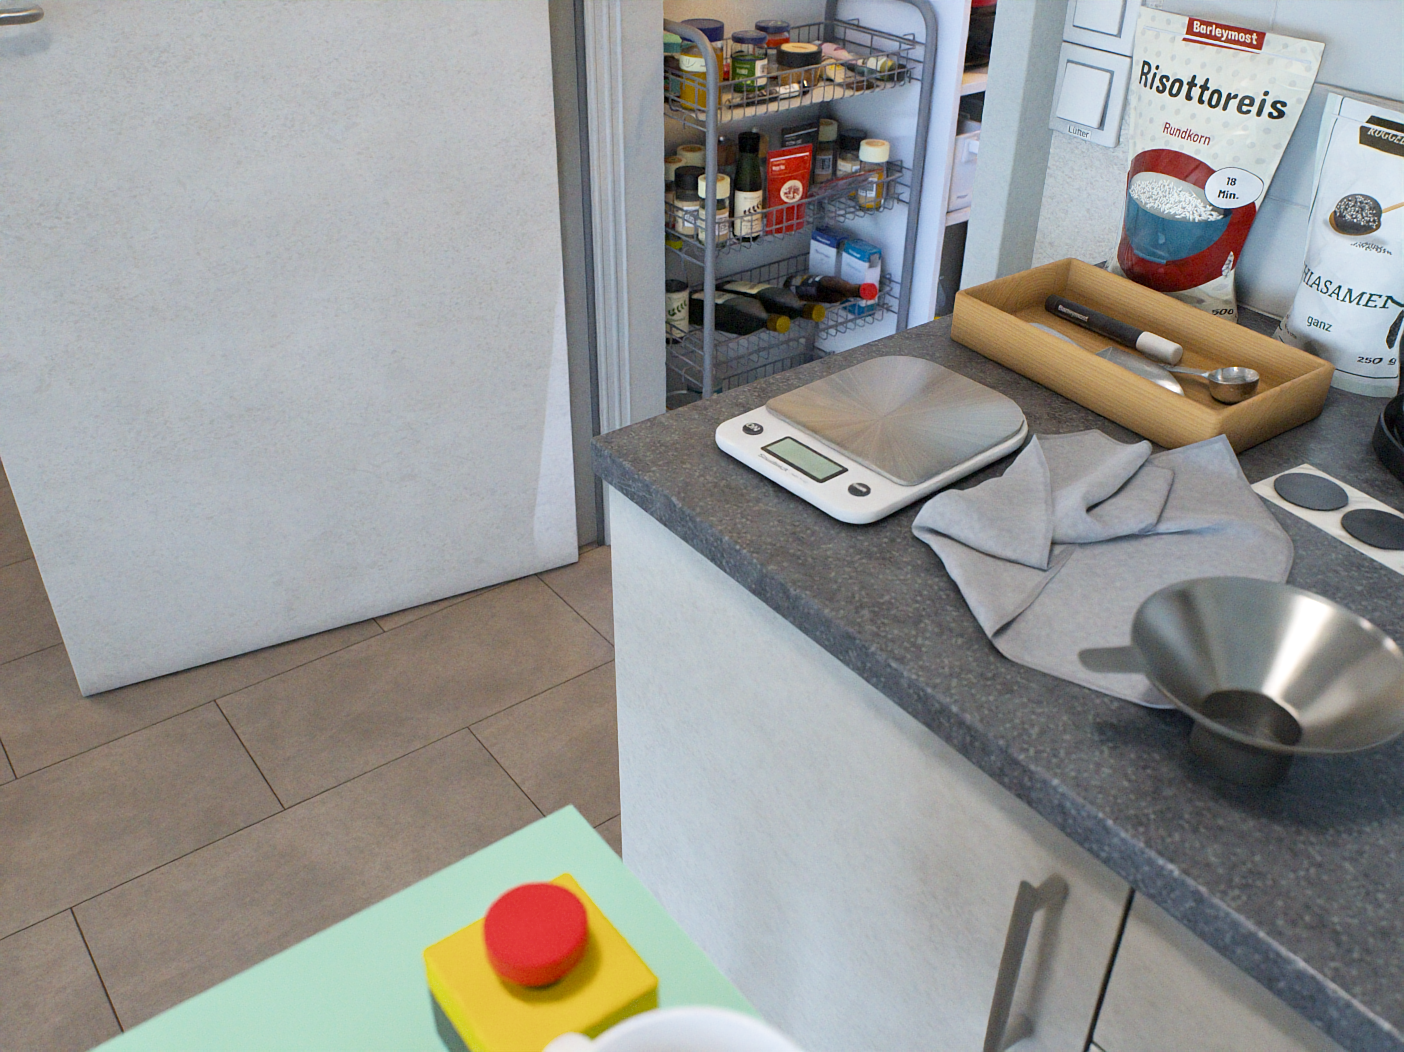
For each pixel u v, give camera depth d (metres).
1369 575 0.822
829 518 0.870
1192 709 0.667
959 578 0.795
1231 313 1.129
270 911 1.706
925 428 0.937
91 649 2.010
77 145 1.644
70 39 1.581
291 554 2.091
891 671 0.746
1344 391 1.039
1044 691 0.722
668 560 0.953
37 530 1.874
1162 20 1.084
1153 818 0.642
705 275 2.158
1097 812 0.645
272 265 1.839
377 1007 0.536
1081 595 0.797
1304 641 0.688
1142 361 1.023
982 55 2.384
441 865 1.776
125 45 1.613
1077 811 0.655
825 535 0.852
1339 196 0.998
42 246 1.685
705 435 0.964
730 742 0.969
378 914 0.576
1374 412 1.009
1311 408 0.985
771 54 2.239
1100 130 1.240
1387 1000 0.554
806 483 0.880
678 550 0.936
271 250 1.827
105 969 1.626
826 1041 1.005
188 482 1.945
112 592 1.978
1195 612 0.699
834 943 0.942
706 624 0.938
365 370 1.988
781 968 1.027
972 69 2.365
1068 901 0.708
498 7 1.804
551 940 0.471
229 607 2.087
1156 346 1.055
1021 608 0.782
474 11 1.791
